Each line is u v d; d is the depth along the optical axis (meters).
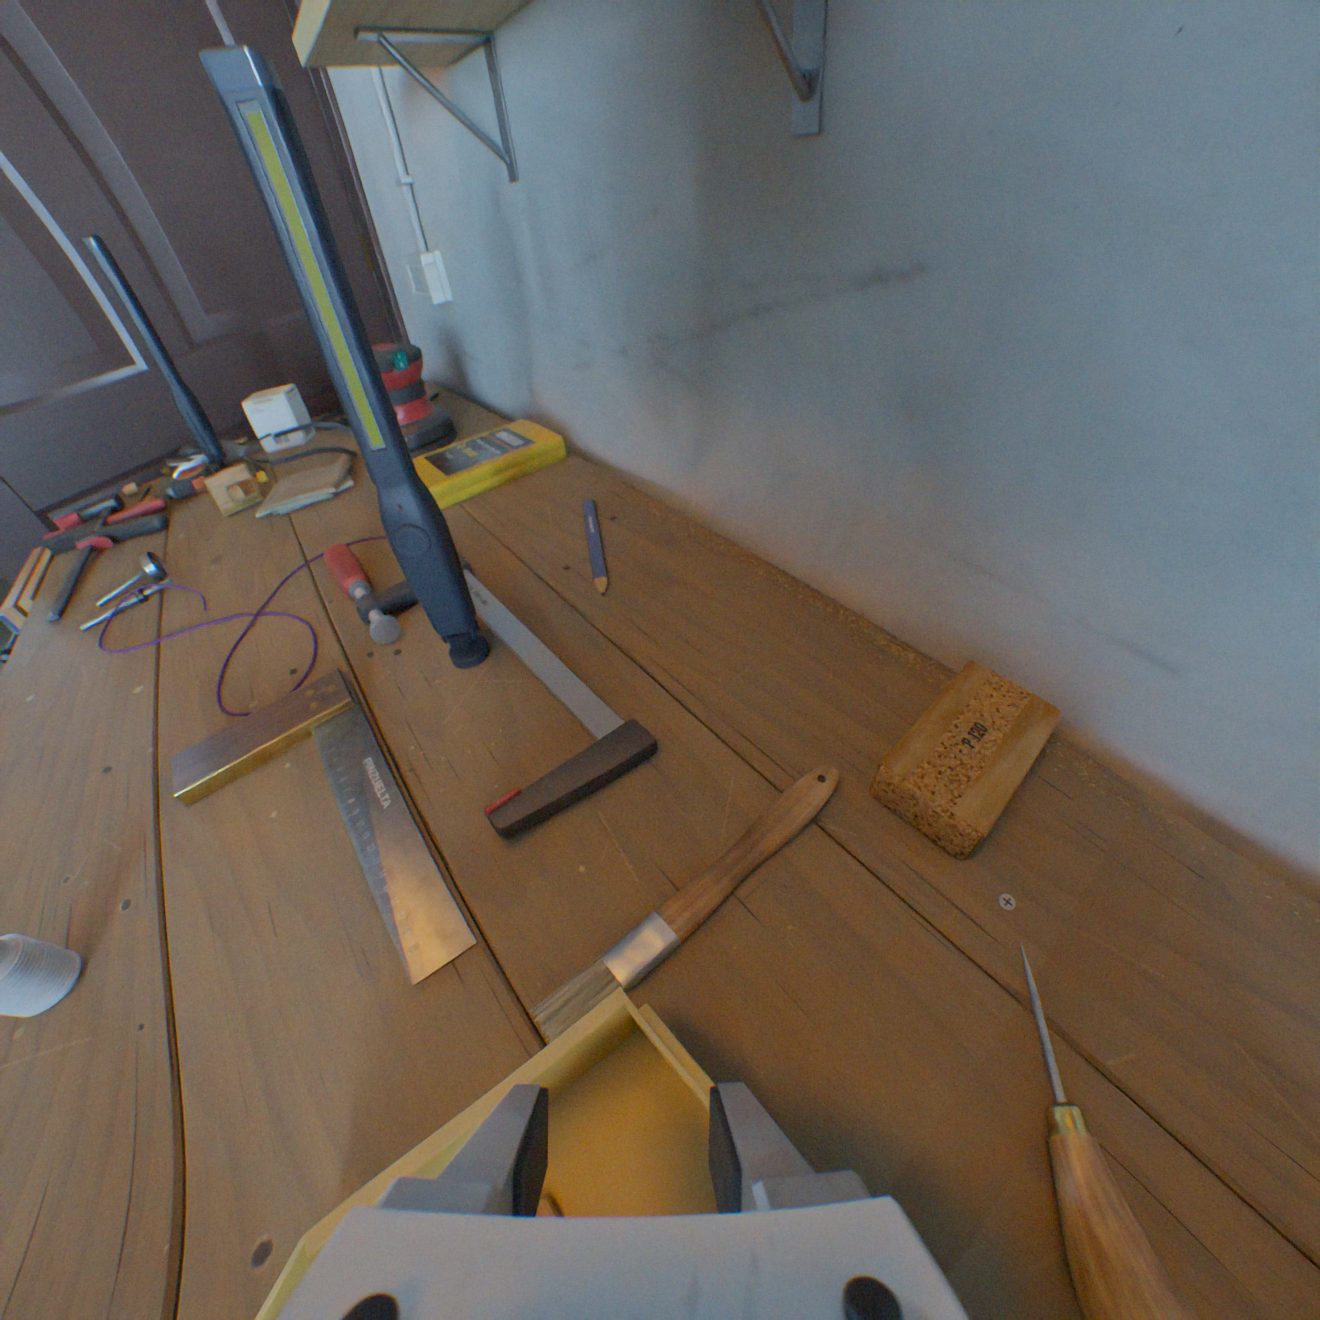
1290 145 0.152
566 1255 0.051
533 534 0.539
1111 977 0.209
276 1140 0.189
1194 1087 0.174
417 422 0.700
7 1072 0.209
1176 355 0.198
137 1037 0.218
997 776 0.266
